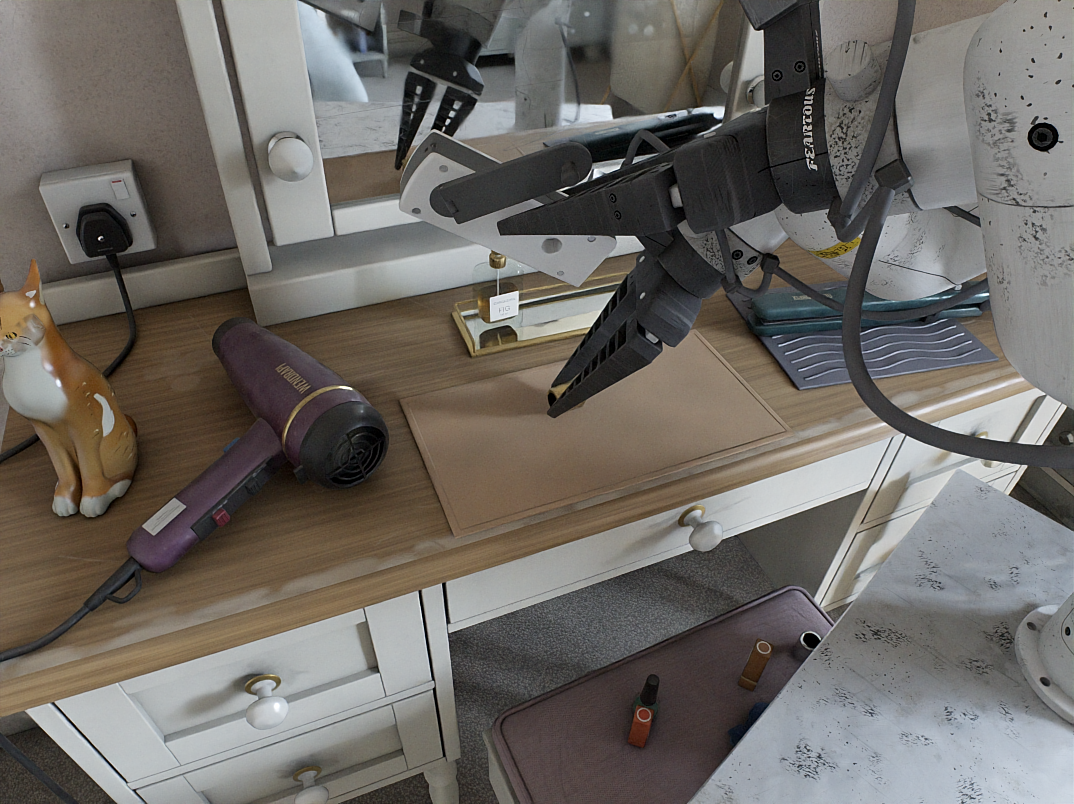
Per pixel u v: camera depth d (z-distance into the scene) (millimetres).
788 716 572
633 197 338
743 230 506
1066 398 232
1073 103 188
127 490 588
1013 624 636
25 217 711
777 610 860
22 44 621
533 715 760
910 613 644
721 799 524
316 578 529
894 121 287
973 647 619
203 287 794
